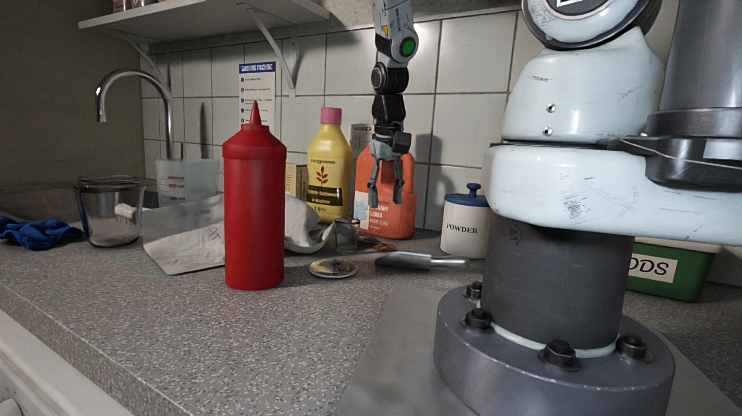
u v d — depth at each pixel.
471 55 0.767
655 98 0.235
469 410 0.262
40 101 1.165
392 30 0.512
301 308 0.438
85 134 1.279
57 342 0.385
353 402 0.264
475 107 0.775
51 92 1.184
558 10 0.239
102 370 0.335
